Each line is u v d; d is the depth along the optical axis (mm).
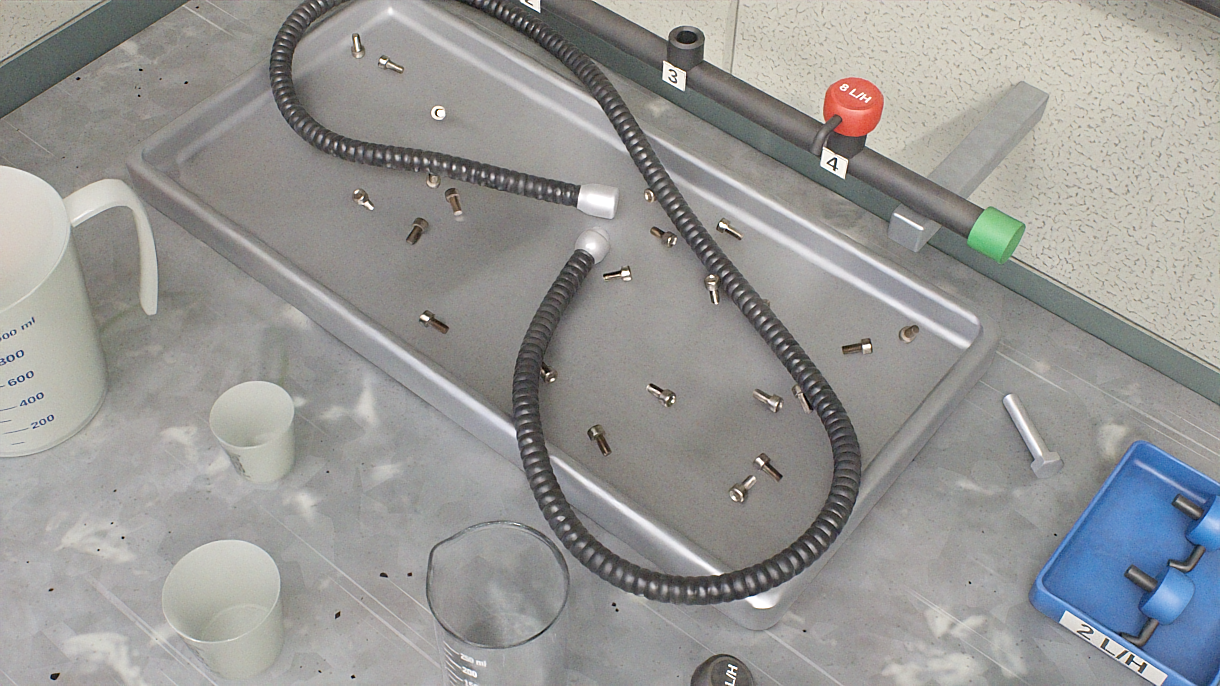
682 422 870
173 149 998
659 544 797
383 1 1095
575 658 786
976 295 952
